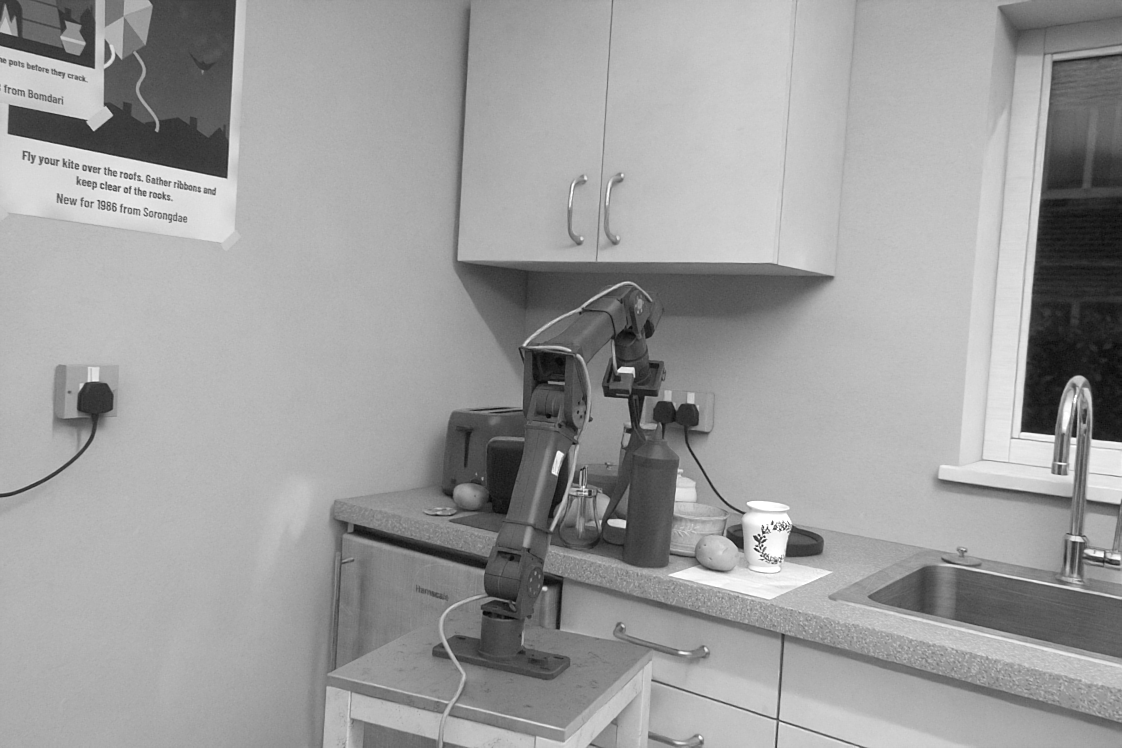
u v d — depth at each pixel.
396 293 2.159
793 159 1.813
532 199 2.124
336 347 2.036
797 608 1.422
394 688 1.244
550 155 2.094
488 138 2.201
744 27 1.816
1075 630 1.643
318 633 2.056
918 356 1.920
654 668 1.608
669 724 1.591
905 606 1.670
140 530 1.720
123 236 1.655
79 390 1.575
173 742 1.805
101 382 1.595
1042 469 1.908
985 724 1.299
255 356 1.880
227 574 1.868
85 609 1.653
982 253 1.895
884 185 1.961
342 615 2.021
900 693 1.365
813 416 2.051
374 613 1.962
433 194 2.227
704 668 1.552
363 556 1.982
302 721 2.041
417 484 2.256
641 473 1.603
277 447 1.936
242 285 1.845
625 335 1.637
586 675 1.330
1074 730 1.236
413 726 1.233
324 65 1.959
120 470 1.682
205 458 1.810
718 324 2.186
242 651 1.909
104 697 1.692
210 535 1.831
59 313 1.581
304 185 1.941
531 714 1.187
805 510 2.062
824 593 1.516
